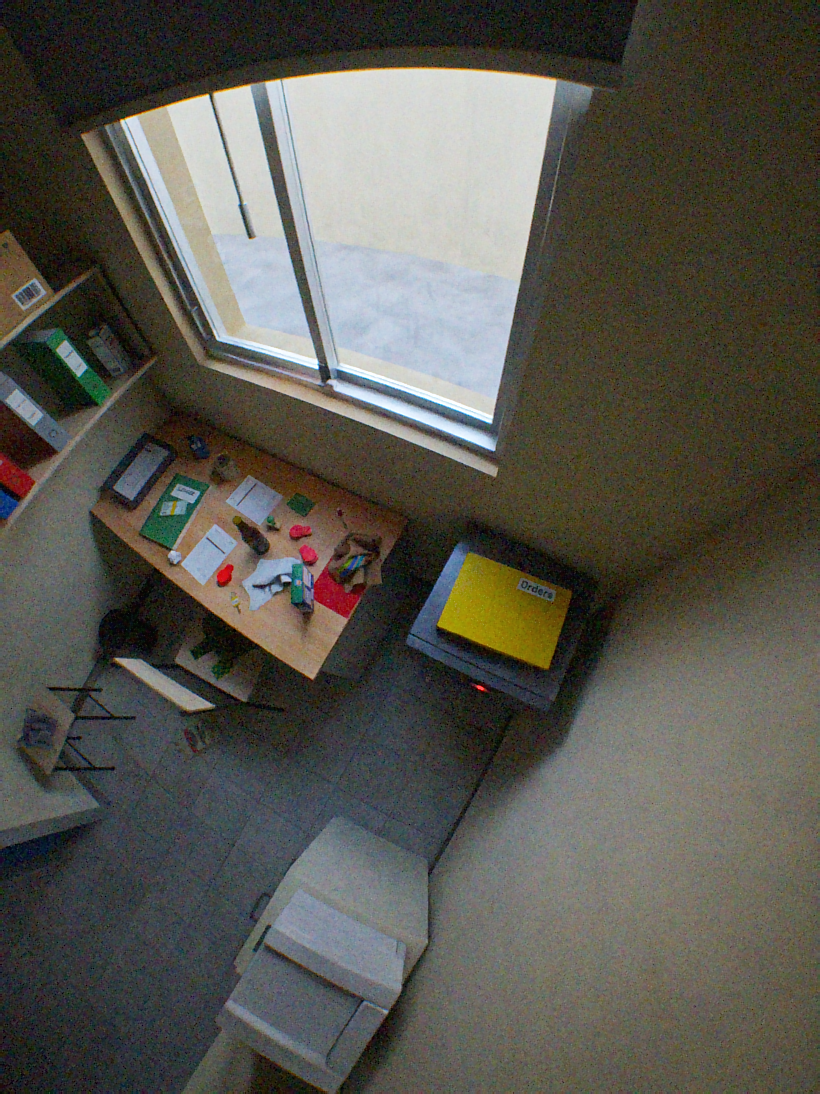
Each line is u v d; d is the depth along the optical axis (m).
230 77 0.280
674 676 0.607
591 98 0.232
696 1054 0.147
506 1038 0.325
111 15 0.217
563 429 0.680
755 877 0.228
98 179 0.518
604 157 0.280
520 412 0.699
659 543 0.806
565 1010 0.294
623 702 0.751
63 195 0.586
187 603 1.948
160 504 1.367
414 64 0.237
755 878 0.227
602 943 0.340
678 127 0.219
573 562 1.080
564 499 0.858
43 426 0.864
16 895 1.057
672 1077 0.145
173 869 1.299
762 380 0.392
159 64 0.275
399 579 1.666
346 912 0.819
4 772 1.020
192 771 1.551
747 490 0.551
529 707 1.008
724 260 0.306
